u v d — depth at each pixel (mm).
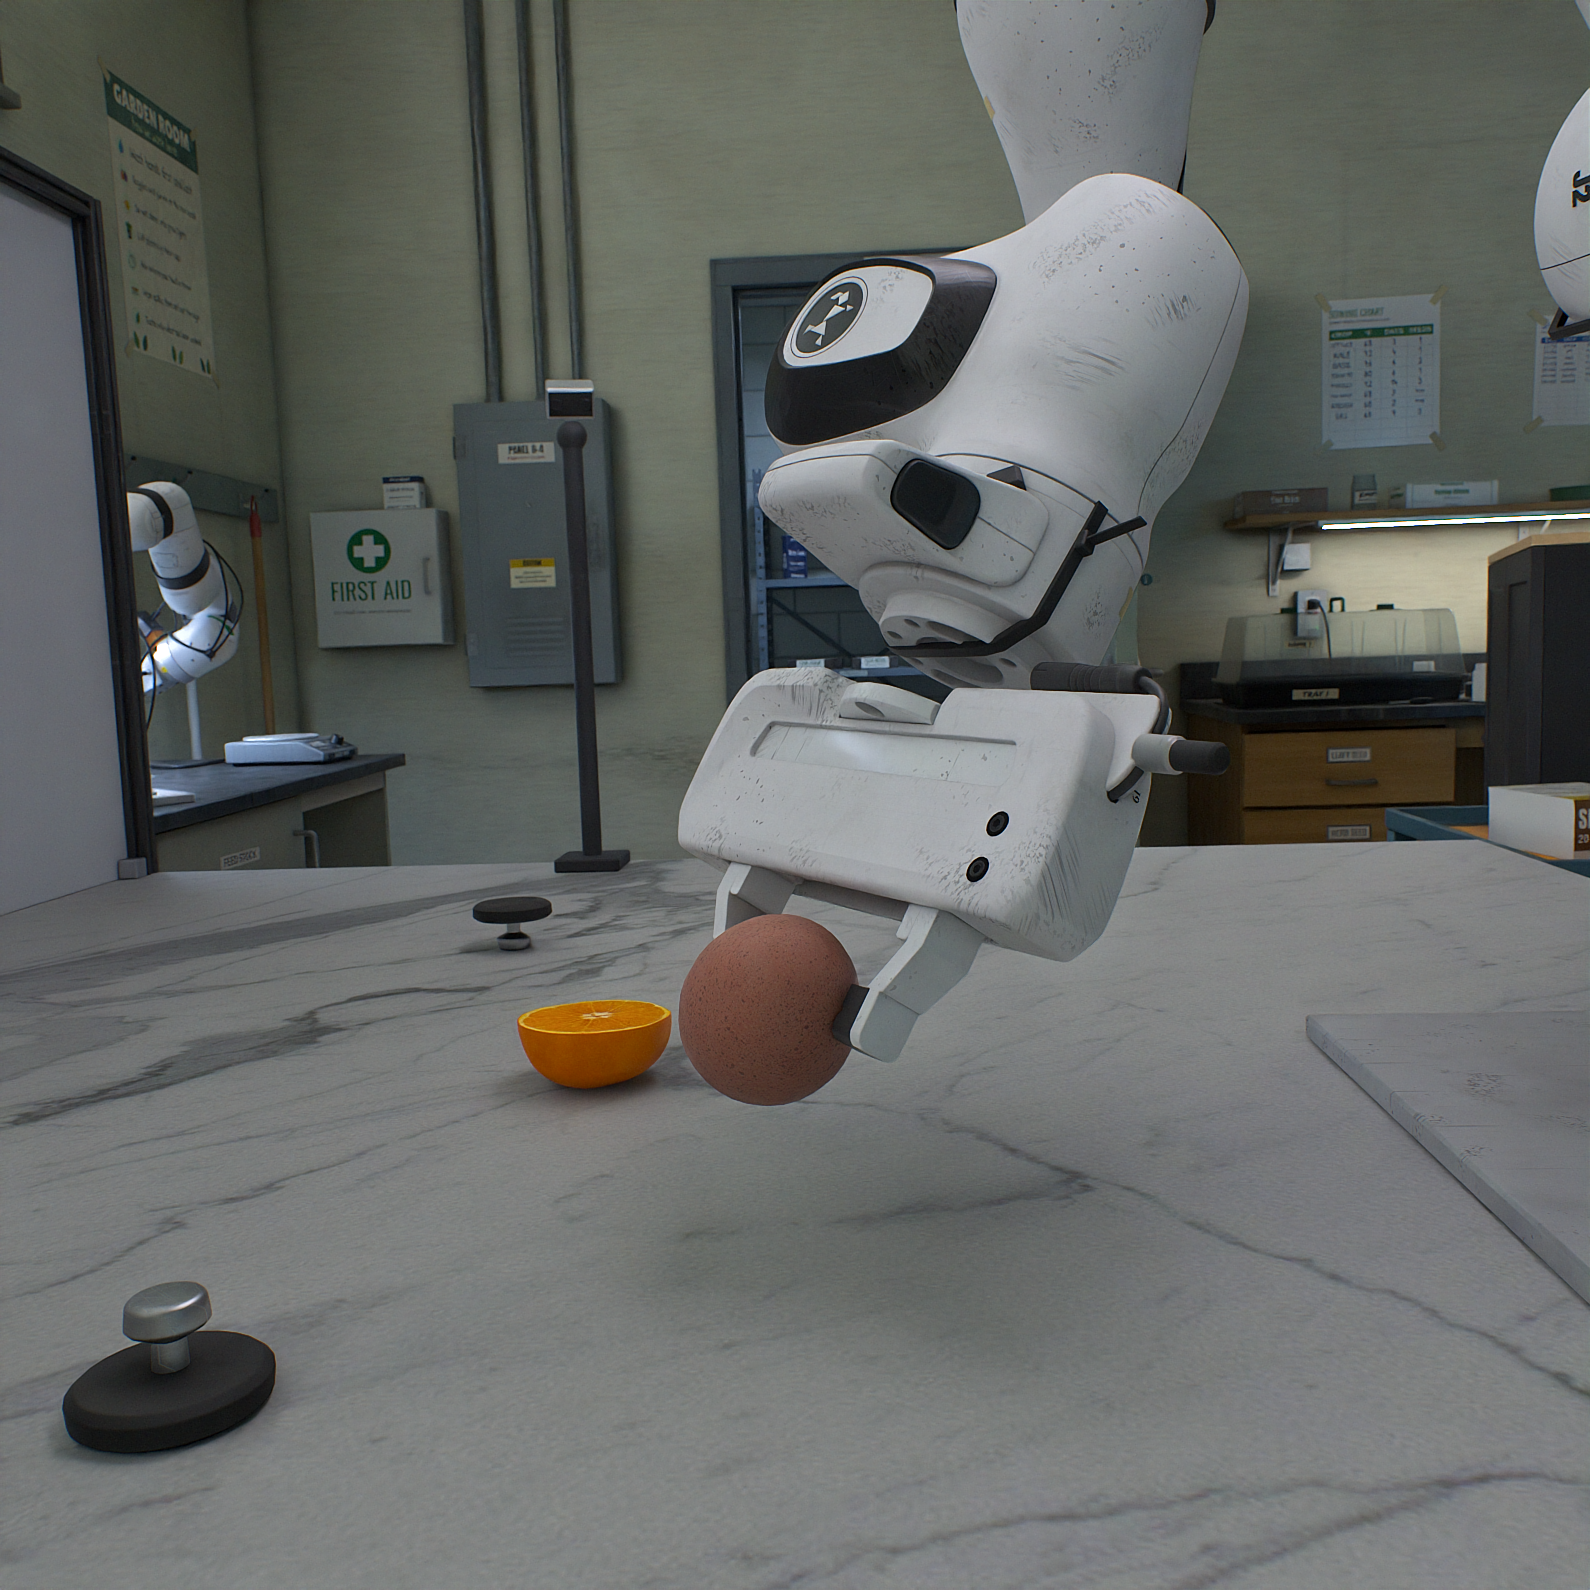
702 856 576
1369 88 3948
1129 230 522
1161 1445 384
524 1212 555
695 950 1013
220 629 2402
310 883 1372
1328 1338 438
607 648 4091
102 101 3280
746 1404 410
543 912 1025
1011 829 438
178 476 3524
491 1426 404
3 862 1259
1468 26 3921
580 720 1386
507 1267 506
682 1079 715
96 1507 374
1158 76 647
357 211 4114
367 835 3048
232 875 1439
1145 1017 800
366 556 4082
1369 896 1128
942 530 478
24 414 1310
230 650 2414
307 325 4153
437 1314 473
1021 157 691
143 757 1458
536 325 4080
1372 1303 459
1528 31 3915
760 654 6610
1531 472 4028
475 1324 465
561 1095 697
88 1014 893
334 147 4099
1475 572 4062
